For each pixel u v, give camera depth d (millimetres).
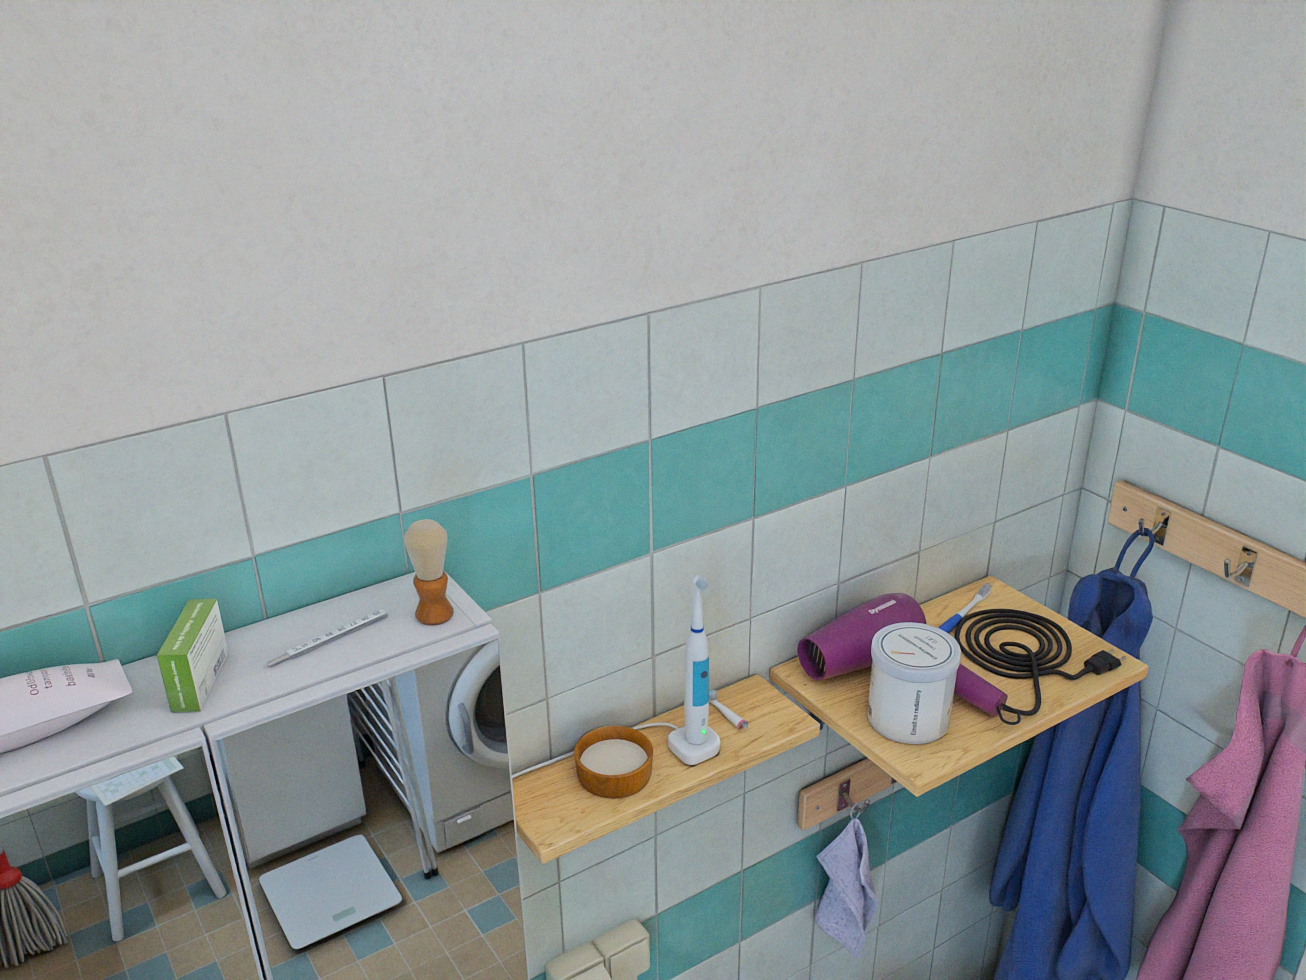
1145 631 1699
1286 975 1786
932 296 1509
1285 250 1488
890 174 1392
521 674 1389
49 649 1072
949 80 1383
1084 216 1606
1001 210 1518
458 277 1146
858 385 1501
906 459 1607
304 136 1017
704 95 1214
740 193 1287
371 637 1145
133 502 1060
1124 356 1729
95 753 1004
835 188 1356
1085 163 1568
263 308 1056
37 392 983
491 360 1200
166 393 1040
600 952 1639
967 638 1661
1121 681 1582
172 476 1070
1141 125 1598
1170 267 1628
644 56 1160
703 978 1837
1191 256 1597
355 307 1102
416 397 1171
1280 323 1519
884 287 1457
